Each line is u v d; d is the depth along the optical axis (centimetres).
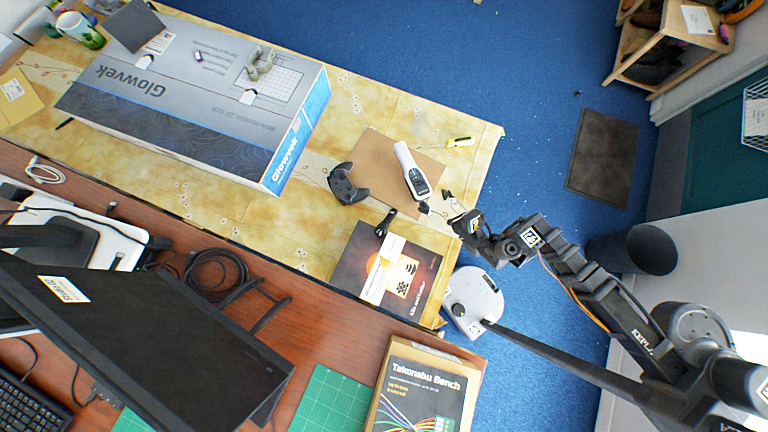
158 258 76.4
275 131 74.0
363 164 85.9
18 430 62.9
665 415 41.2
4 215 79.2
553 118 178.7
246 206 81.9
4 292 29.4
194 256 75.6
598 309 47.4
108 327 34.1
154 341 37.0
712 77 146.1
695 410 39.2
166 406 28.7
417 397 60.1
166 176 84.3
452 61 190.4
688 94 157.2
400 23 199.4
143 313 41.3
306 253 78.2
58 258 63.6
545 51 194.1
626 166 168.7
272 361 52.2
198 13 199.5
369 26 198.2
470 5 205.3
